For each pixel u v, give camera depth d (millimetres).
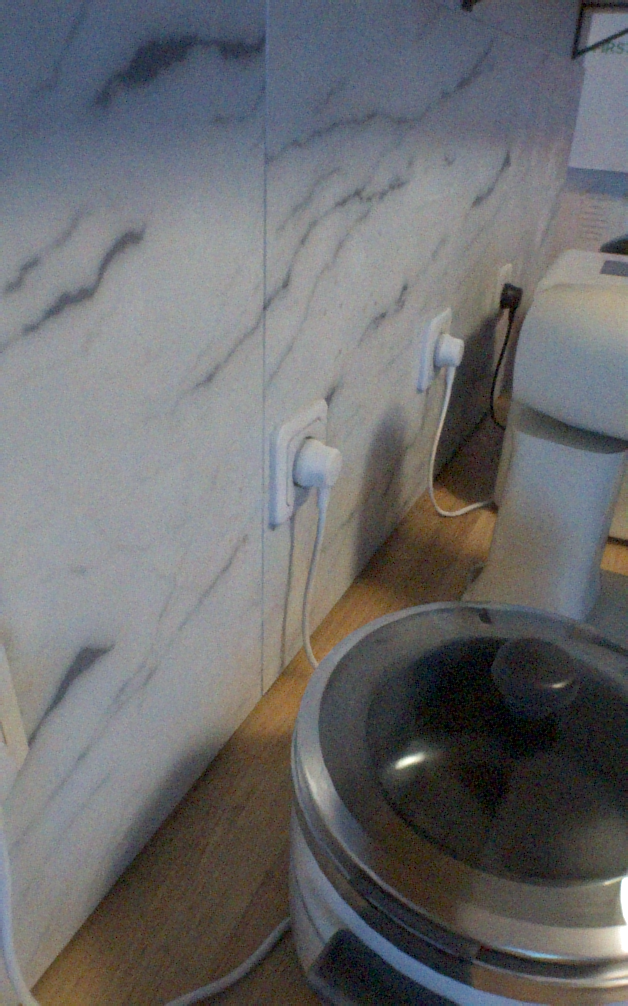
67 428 333
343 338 602
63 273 306
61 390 323
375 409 723
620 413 567
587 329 560
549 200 1306
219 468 471
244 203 416
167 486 421
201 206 380
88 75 289
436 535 907
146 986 434
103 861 465
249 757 591
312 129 464
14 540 321
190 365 410
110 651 412
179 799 545
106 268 329
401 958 316
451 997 311
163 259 364
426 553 870
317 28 437
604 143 2205
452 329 914
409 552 870
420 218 697
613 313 554
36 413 313
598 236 2459
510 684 347
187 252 380
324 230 518
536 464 637
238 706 602
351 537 760
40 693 364
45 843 401
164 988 433
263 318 475
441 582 819
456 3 661
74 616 374
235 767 581
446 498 992
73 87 284
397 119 585
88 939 456
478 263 949
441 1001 311
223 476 478
